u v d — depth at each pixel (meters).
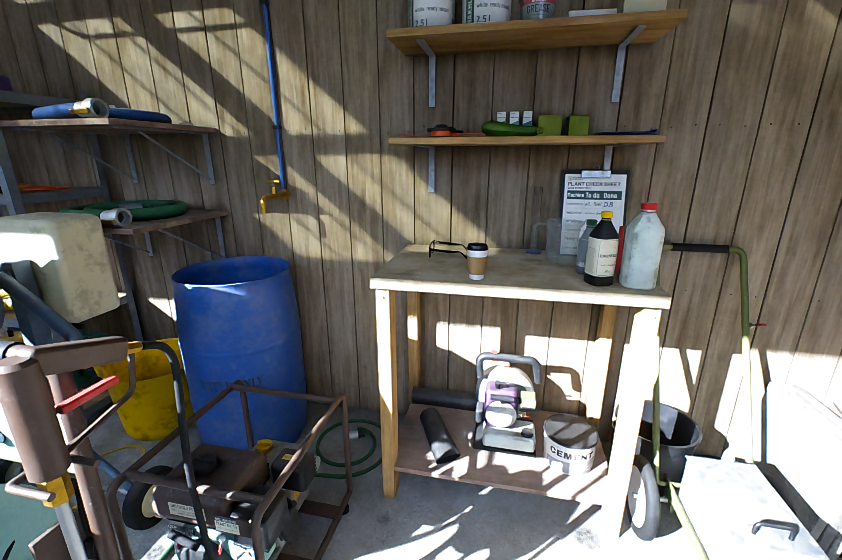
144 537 1.344
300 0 1.507
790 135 1.306
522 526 1.382
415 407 1.807
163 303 2.076
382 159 1.615
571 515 1.424
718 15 1.257
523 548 1.304
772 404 1.446
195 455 1.165
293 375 1.672
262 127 1.684
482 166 1.540
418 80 1.500
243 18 1.570
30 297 1.161
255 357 1.510
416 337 1.732
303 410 1.787
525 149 1.489
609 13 1.195
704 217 1.428
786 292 1.441
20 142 1.974
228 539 1.043
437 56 1.462
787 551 0.939
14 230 1.203
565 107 1.421
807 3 1.204
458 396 1.673
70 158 1.938
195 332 1.454
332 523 1.346
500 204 1.566
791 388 1.439
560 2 1.335
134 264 2.043
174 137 1.785
